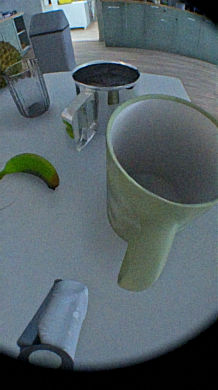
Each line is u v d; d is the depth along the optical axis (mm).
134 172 221
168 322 124
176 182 198
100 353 113
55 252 187
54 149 267
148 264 83
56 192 228
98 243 188
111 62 251
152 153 189
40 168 222
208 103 1418
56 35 1322
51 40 1373
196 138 137
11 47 325
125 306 145
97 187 226
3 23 1729
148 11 1612
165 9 1491
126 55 2109
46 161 228
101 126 257
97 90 206
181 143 157
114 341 121
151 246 86
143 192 86
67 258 182
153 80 353
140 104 131
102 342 122
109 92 205
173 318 125
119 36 2125
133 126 150
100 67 262
